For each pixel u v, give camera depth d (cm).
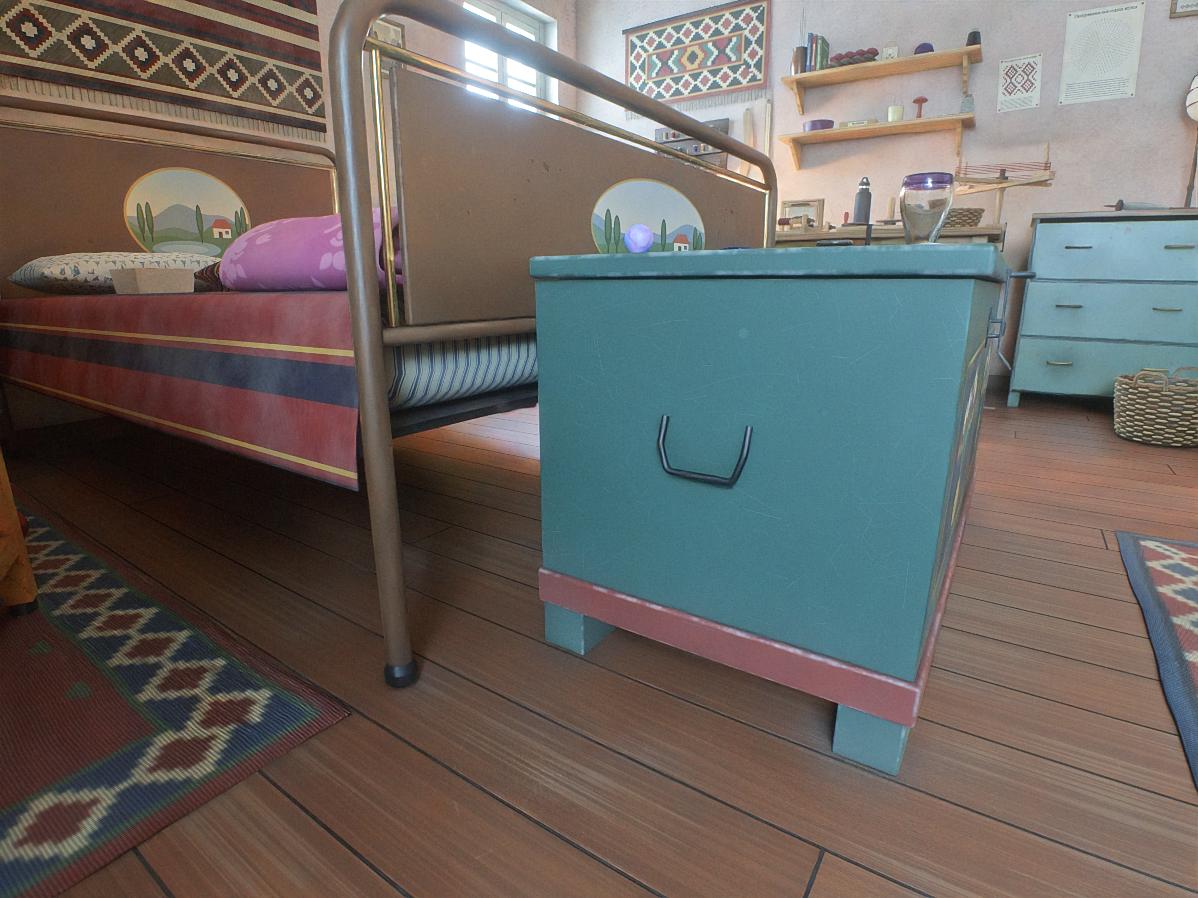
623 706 75.8
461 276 78.5
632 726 72.3
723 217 140.9
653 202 114.4
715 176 134.6
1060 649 85.8
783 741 69.5
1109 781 62.0
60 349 139.1
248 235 101.9
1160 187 249.0
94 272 158.6
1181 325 221.5
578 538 81.9
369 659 85.5
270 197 242.0
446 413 86.2
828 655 65.2
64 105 183.1
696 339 66.1
